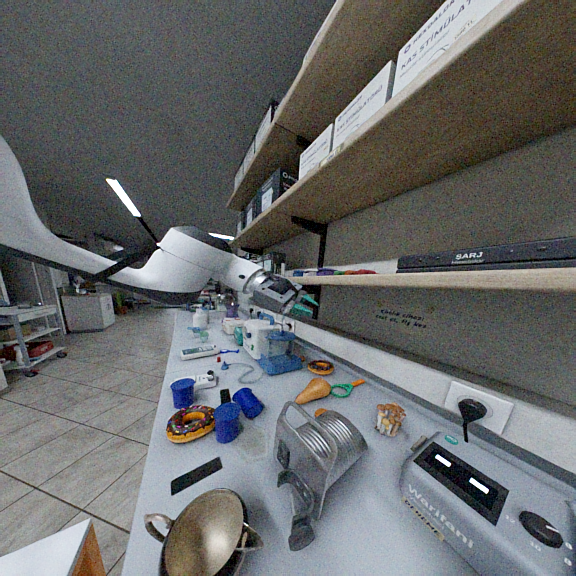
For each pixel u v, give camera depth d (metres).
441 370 0.395
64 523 0.729
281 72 0.833
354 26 0.358
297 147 0.679
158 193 2.065
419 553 0.222
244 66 0.817
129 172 1.679
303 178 0.461
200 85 0.904
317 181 0.450
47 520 0.736
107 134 1.243
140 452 1.042
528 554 0.176
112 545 0.676
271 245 1.216
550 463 0.306
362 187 0.468
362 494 0.283
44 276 2.733
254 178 0.892
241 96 0.949
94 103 1.024
